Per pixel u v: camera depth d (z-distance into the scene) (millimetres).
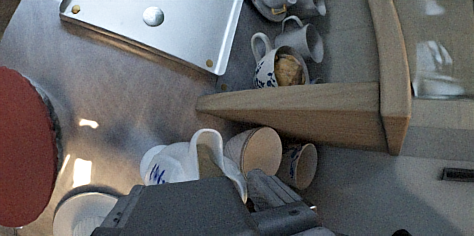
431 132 230
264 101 177
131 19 196
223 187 56
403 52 81
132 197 116
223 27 293
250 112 203
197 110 267
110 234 59
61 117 146
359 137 206
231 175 151
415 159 251
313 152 367
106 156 192
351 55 404
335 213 355
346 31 420
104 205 180
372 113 108
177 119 254
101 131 187
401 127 98
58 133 142
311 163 376
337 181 375
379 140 193
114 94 196
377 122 124
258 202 137
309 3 367
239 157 251
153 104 230
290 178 324
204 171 222
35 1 102
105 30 165
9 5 314
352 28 407
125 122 207
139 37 207
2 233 71
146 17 208
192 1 251
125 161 208
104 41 179
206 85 282
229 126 314
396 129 106
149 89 225
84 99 171
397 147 177
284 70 283
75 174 164
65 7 133
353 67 396
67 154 148
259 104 180
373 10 98
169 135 247
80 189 167
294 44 345
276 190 112
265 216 71
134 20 199
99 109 185
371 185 313
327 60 456
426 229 186
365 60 373
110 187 194
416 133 257
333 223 351
